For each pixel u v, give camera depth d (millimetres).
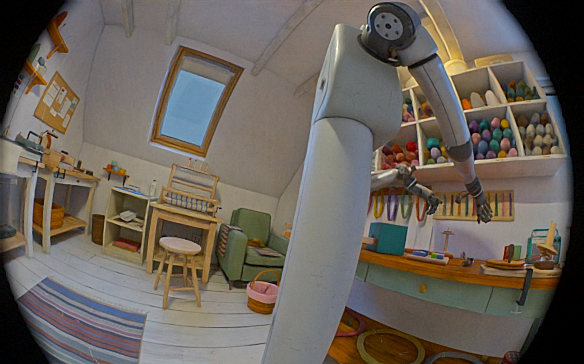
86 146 1189
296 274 288
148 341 472
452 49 510
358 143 304
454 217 712
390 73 266
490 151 424
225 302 1222
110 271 854
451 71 590
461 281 265
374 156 1156
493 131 426
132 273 1029
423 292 368
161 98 1426
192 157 1899
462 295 263
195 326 781
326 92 305
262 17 892
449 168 651
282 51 1253
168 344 528
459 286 285
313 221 296
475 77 456
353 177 293
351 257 280
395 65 269
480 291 214
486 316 304
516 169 305
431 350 423
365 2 586
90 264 740
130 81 1095
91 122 1097
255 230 2113
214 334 769
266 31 1037
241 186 2353
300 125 2036
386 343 602
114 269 916
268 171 2325
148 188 1722
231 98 1626
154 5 578
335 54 274
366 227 1310
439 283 349
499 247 396
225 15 861
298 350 242
